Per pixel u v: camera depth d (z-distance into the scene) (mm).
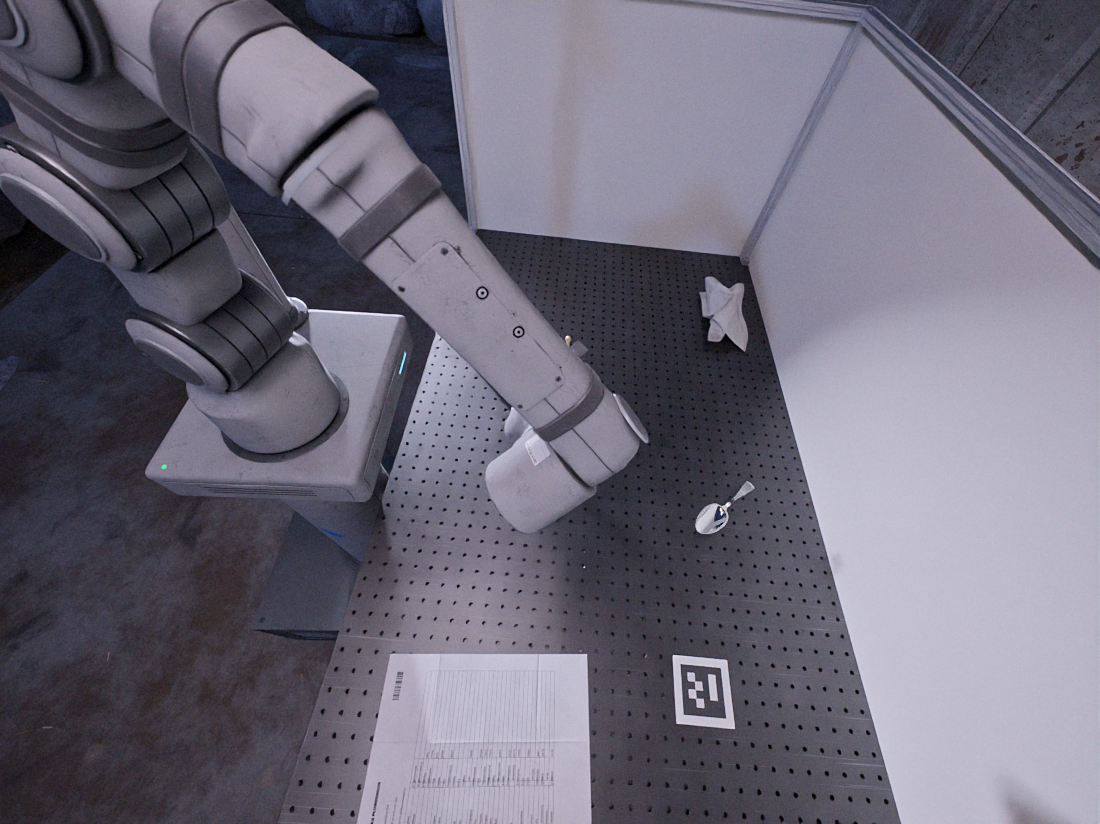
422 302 272
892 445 655
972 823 488
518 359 304
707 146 1024
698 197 1128
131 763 1069
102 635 1213
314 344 715
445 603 687
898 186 695
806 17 823
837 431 784
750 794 583
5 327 1785
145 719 1118
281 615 1014
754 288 1188
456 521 762
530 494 367
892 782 597
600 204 1162
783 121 970
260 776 1074
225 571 1330
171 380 1702
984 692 489
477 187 1146
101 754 1074
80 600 1257
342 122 221
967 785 497
